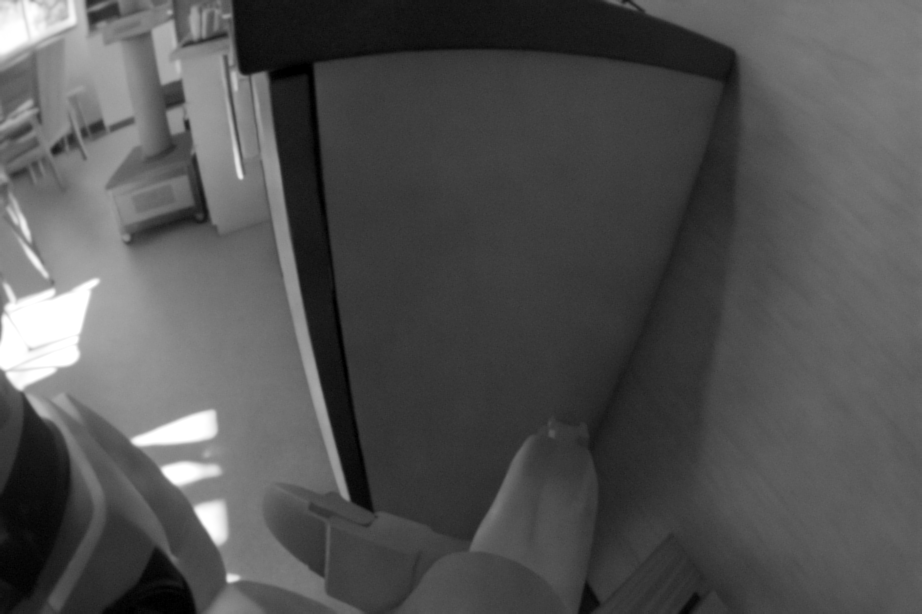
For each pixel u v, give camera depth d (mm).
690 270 390
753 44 255
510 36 171
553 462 141
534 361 358
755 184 296
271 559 778
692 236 378
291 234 175
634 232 336
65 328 1136
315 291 199
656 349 460
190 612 163
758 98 269
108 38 1078
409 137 179
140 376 1054
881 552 207
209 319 1260
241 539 795
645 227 343
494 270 262
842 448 251
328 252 196
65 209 1787
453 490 418
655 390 475
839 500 254
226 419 1007
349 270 201
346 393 252
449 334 272
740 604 380
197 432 963
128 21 1091
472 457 397
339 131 159
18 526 80
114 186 1343
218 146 1406
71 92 2232
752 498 357
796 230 268
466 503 461
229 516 826
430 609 74
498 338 307
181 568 306
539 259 281
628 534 576
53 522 98
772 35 236
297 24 123
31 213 1769
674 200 348
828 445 265
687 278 396
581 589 109
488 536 114
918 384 176
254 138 1481
